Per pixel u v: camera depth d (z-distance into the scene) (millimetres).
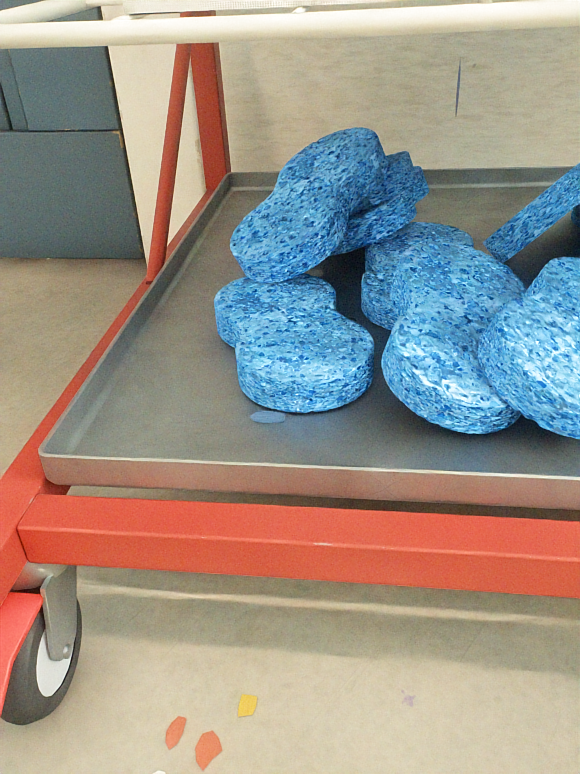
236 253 490
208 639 434
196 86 708
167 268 543
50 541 340
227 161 754
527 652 415
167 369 446
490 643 422
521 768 360
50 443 361
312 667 414
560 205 491
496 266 449
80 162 866
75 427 390
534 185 705
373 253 528
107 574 482
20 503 352
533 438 368
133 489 555
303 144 820
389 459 360
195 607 455
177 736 383
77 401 391
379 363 439
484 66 753
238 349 416
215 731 384
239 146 831
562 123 774
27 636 361
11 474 372
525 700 391
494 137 790
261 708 394
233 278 558
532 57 743
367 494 335
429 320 395
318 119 803
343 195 493
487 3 217
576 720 380
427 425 382
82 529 335
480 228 619
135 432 391
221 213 688
